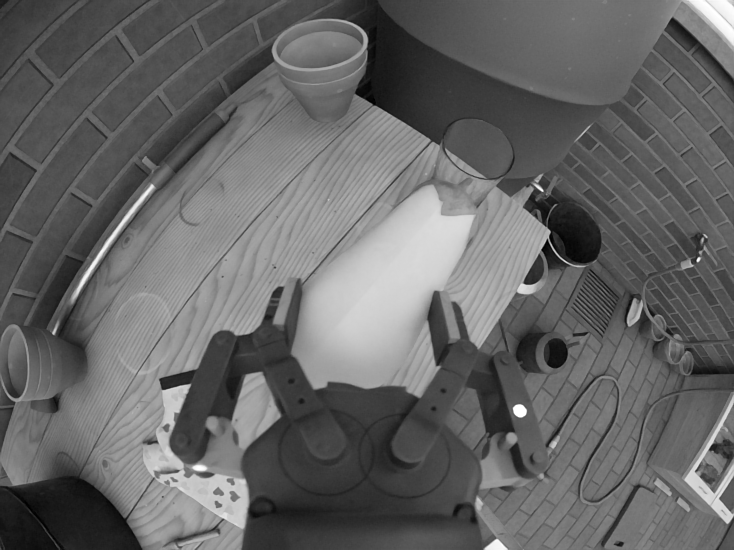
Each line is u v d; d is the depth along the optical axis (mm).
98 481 319
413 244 166
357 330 153
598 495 1105
